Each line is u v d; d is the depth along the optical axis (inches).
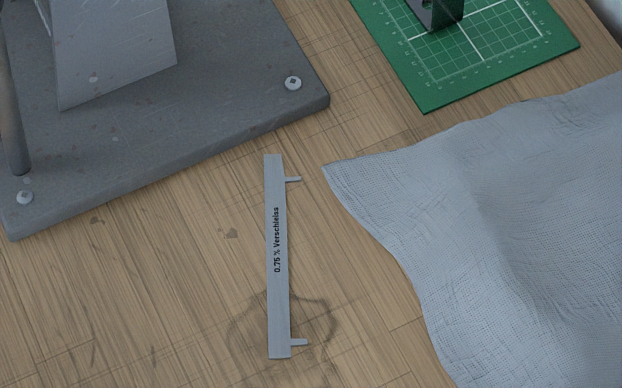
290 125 40.33
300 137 40.08
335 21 42.51
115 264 37.79
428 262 37.23
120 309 37.00
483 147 39.42
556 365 34.95
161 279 37.51
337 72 41.40
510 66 41.32
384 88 41.04
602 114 40.08
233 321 36.76
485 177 37.81
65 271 37.68
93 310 36.99
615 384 35.15
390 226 38.10
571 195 38.37
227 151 39.84
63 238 38.27
